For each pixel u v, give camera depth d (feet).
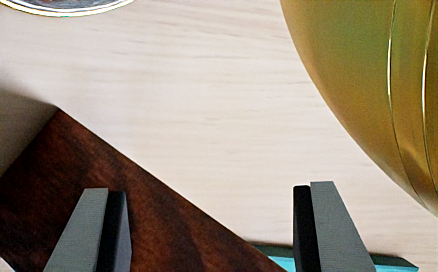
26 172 1.054
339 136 1.395
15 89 1.042
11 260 0.995
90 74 1.094
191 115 1.209
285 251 1.393
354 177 1.452
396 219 1.559
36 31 1.031
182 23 1.146
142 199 0.949
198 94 1.203
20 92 1.047
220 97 1.227
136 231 0.931
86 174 1.006
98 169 1.001
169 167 1.220
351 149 1.422
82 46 1.074
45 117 1.079
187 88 1.189
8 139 1.061
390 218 1.547
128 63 1.121
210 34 1.178
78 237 0.358
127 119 1.151
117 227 0.366
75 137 1.044
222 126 1.248
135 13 1.100
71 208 0.991
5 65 1.024
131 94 1.140
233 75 1.226
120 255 0.364
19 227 1.015
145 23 1.114
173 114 1.191
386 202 1.525
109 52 1.099
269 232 1.382
